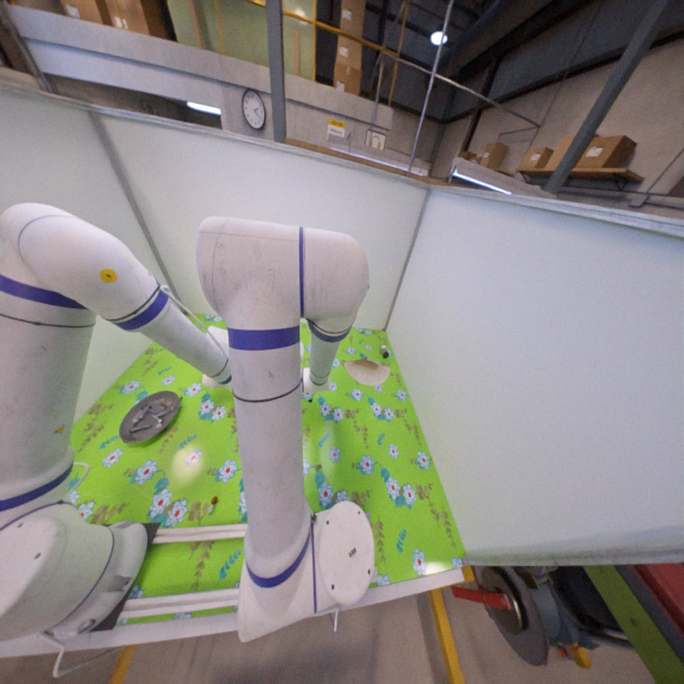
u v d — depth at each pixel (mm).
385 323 1547
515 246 528
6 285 281
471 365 674
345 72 2896
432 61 4908
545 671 951
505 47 3629
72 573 332
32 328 304
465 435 684
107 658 765
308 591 347
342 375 1145
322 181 921
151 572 486
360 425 931
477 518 608
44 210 300
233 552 548
